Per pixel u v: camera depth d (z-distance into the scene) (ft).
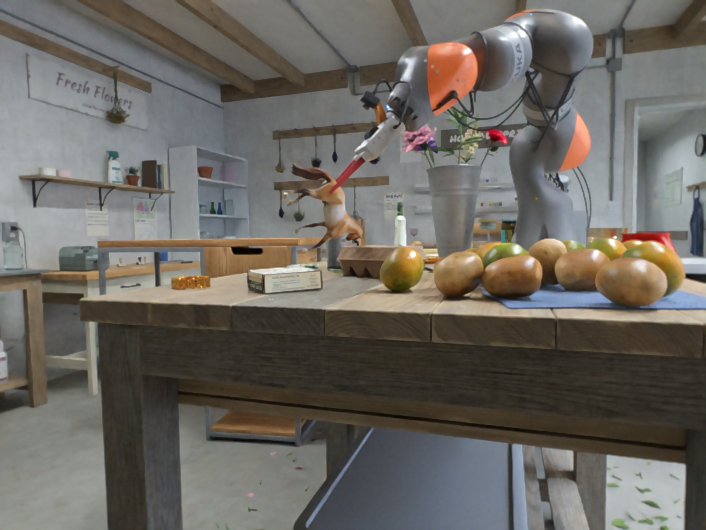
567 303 2.046
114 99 12.190
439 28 12.754
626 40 13.078
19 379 9.213
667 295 2.080
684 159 23.113
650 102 13.063
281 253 7.093
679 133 23.803
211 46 13.736
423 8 11.610
